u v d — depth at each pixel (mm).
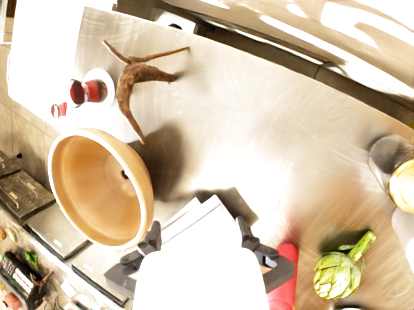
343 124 389
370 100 1122
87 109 590
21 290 1560
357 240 435
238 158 480
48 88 782
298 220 471
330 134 402
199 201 544
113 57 517
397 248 407
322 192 436
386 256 420
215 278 169
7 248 1812
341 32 365
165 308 144
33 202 1775
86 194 593
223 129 473
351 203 421
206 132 488
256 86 426
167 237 498
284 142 437
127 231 543
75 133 449
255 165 471
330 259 414
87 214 578
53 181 535
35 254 1550
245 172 483
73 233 1671
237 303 146
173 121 508
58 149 505
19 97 869
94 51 531
